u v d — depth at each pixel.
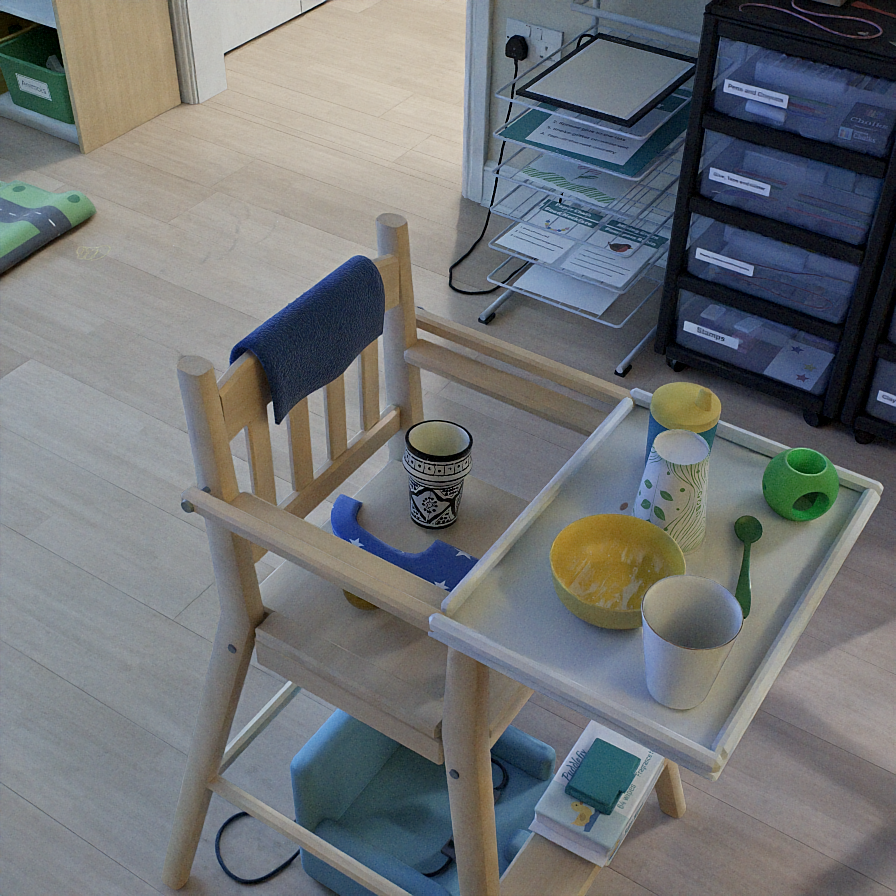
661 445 1.203
